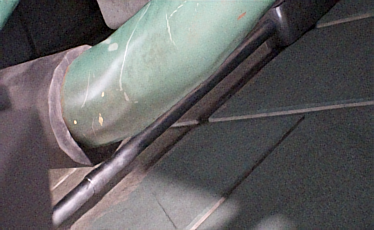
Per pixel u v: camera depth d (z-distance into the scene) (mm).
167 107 266
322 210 723
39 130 52
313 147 842
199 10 248
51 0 2334
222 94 1141
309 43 1131
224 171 913
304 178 794
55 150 282
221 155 957
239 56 1133
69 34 2311
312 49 1103
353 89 915
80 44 2082
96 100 264
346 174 756
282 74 1082
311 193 761
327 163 795
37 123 52
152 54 253
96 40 2009
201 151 1002
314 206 737
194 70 254
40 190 52
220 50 253
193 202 887
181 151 1039
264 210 782
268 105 1013
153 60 254
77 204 989
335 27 1130
